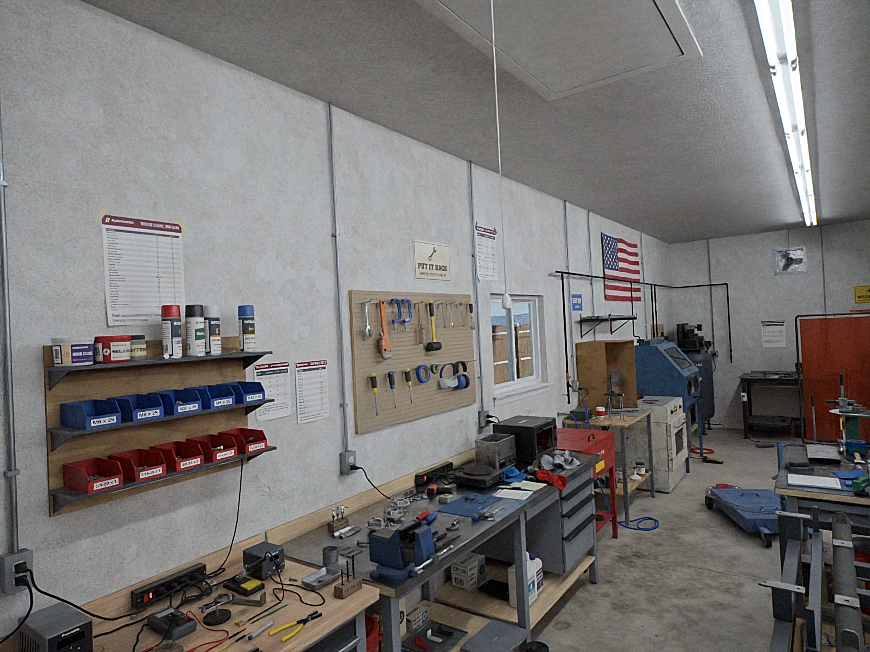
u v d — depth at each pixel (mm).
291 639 1739
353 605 1937
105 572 1943
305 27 2197
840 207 6750
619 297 6876
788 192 5734
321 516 2733
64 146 1900
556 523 3478
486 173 4306
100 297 1969
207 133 2345
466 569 3460
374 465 3099
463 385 3693
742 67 2754
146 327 2097
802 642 2752
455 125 3342
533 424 3824
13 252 1766
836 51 2639
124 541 1998
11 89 1784
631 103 3138
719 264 8925
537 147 3840
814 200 6230
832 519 2856
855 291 7929
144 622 1892
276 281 2603
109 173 2014
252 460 2450
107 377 1963
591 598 3690
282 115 2680
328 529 2658
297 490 2648
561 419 5281
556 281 5338
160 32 2187
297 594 2032
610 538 4677
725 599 3603
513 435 3728
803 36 2476
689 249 9177
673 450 5784
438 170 3761
